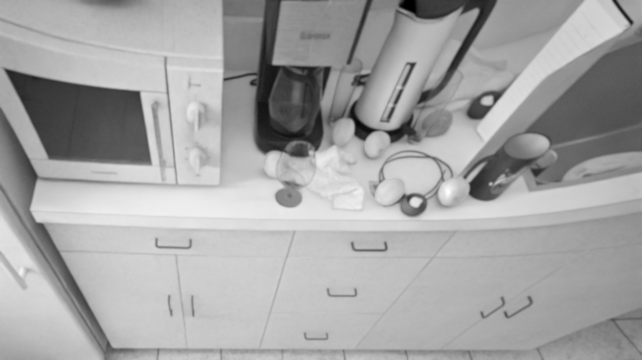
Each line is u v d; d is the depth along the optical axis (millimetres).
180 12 791
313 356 1801
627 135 1347
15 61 745
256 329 1520
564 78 910
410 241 1065
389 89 987
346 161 1029
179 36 765
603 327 1932
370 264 1153
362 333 1570
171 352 1775
